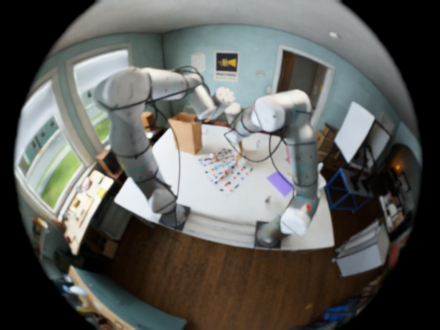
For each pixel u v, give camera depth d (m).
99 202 0.849
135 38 0.948
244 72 1.827
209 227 0.740
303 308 0.536
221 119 2.298
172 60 1.843
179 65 1.919
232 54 1.619
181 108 2.674
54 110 0.371
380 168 1.709
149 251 1.183
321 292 0.626
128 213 1.404
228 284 0.978
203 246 1.310
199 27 1.275
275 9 0.450
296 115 0.291
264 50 1.423
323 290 0.637
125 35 0.748
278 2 0.299
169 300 0.763
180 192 0.914
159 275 0.984
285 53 2.750
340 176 2.067
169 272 1.035
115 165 1.243
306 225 0.327
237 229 0.733
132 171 0.280
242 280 1.007
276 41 1.226
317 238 0.625
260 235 0.651
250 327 0.495
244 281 0.997
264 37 1.235
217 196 0.902
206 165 1.108
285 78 3.046
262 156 1.211
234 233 0.714
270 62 1.557
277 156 1.220
